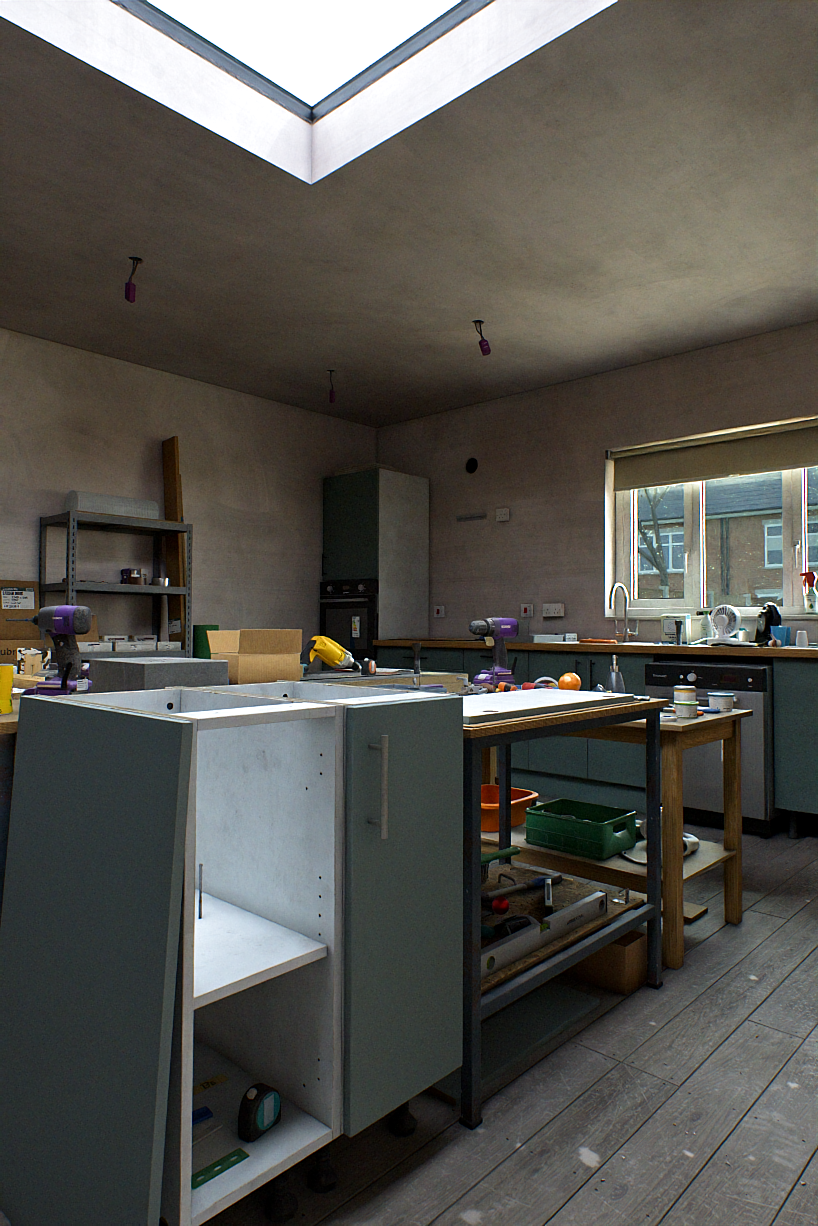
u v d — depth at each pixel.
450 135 2.591
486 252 3.398
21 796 1.421
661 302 3.913
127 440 4.817
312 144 2.882
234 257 3.455
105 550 4.701
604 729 2.459
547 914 1.994
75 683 1.602
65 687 1.586
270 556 5.604
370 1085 1.321
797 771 3.608
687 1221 1.308
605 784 4.329
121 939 1.131
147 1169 1.032
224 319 4.154
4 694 1.585
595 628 4.993
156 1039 1.045
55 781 1.329
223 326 4.251
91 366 4.657
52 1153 1.217
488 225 3.170
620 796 4.266
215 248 3.373
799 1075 1.737
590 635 5.016
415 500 5.861
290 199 2.983
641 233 3.229
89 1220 1.123
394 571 5.681
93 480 4.654
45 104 2.445
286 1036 1.372
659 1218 1.314
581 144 2.636
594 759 4.328
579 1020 1.976
